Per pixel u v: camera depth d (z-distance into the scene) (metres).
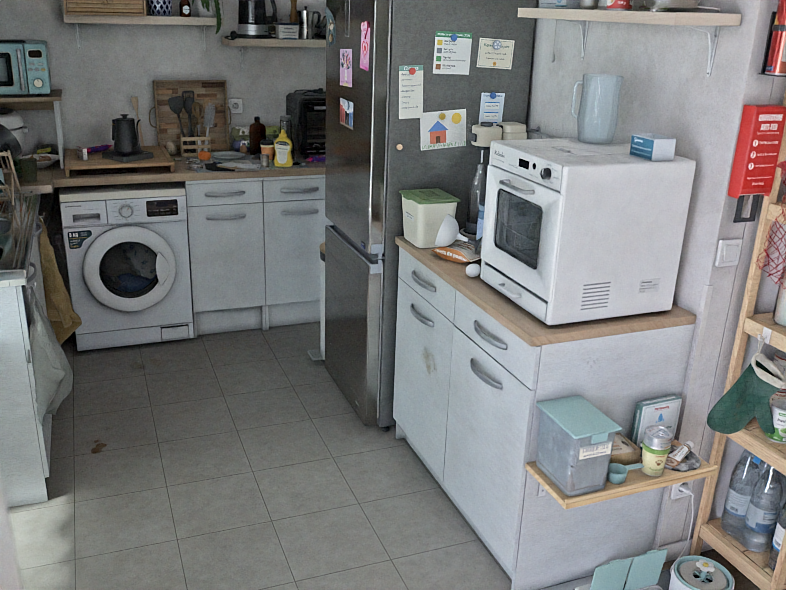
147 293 3.976
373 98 2.795
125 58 4.170
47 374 2.663
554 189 2.073
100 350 4.035
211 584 2.440
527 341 2.127
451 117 2.930
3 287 2.504
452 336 2.630
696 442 2.466
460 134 2.968
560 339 2.141
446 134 2.947
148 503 2.823
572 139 2.430
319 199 4.194
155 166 4.017
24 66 3.675
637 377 2.299
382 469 3.085
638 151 2.154
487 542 2.651
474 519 2.608
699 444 2.475
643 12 2.063
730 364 2.368
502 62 2.928
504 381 2.313
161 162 3.858
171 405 3.514
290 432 3.328
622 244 2.144
